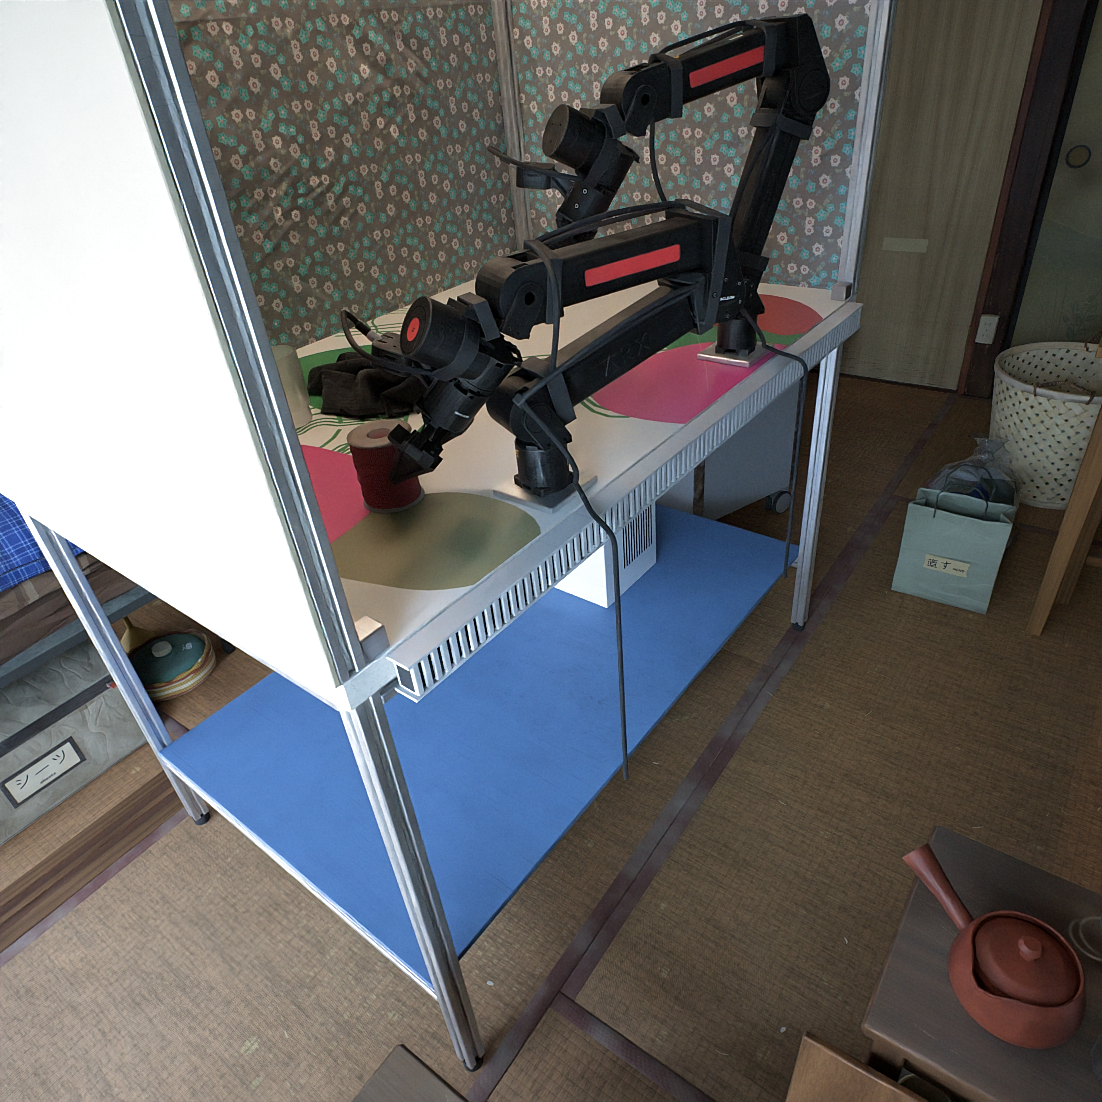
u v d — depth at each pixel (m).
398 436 0.820
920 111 2.547
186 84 0.435
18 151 0.536
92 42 0.417
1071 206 2.472
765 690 1.730
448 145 1.602
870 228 2.813
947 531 1.825
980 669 1.728
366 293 1.547
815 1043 0.760
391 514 0.911
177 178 0.446
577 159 0.963
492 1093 1.119
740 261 1.111
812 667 1.779
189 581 0.770
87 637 1.622
